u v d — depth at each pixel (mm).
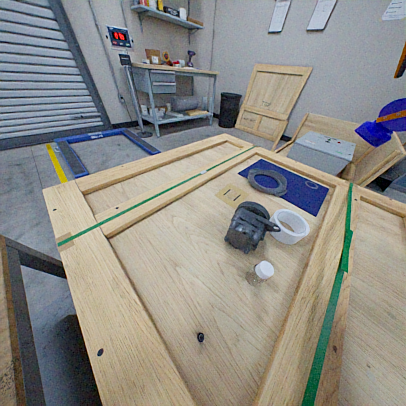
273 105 2449
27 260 394
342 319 253
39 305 663
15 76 1428
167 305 261
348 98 1871
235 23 2331
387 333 258
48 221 994
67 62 1608
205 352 222
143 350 206
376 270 346
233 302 273
